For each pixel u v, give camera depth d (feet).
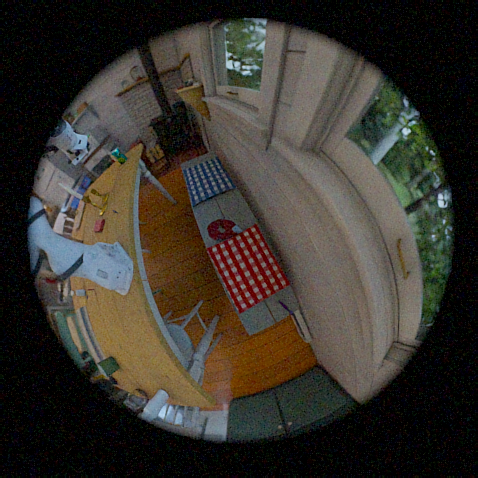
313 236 1.116
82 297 0.600
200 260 3.291
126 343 0.545
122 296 0.740
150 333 0.650
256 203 2.415
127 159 1.456
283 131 0.770
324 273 1.114
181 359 0.829
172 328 1.457
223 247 1.817
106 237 0.942
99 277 0.528
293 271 2.021
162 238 3.484
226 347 2.444
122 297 0.736
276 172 1.236
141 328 0.654
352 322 0.710
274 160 1.145
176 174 4.381
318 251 1.117
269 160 1.231
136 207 1.529
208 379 1.904
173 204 3.887
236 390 1.720
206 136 3.698
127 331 0.609
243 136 1.437
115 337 0.537
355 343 0.609
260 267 1.696
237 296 1.577
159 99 2.105
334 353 1.083
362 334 0.533
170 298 2.891
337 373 0.893
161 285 3.004
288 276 2.400
